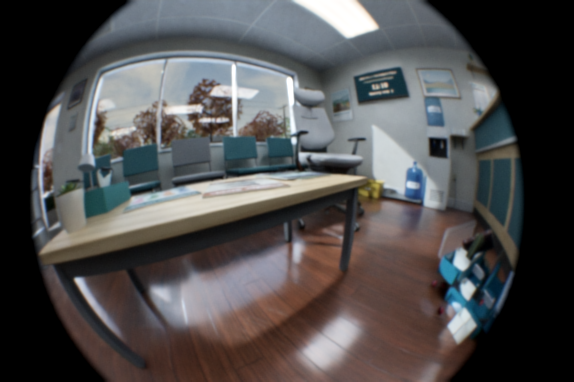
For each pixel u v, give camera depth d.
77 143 0.509
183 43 0.978
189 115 4.543
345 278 0.580
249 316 0.433
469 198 0.844
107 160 0.786
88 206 0.184
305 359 0.266
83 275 0.084
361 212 1.293
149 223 0.164
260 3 0.648
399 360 0.159
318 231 1.065
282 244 0.928
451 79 0.538
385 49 1.133
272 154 1.876
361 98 1.877
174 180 0.929
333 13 0.735
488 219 0.360
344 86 2.093
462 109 0.616
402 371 0.116
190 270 0.669
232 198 0.284
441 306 0.241
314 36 1.272
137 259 0.169
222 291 0.550
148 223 0.164
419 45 0.626
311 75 2.268
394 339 0.239
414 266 0.521
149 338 0.244
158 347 0.227
